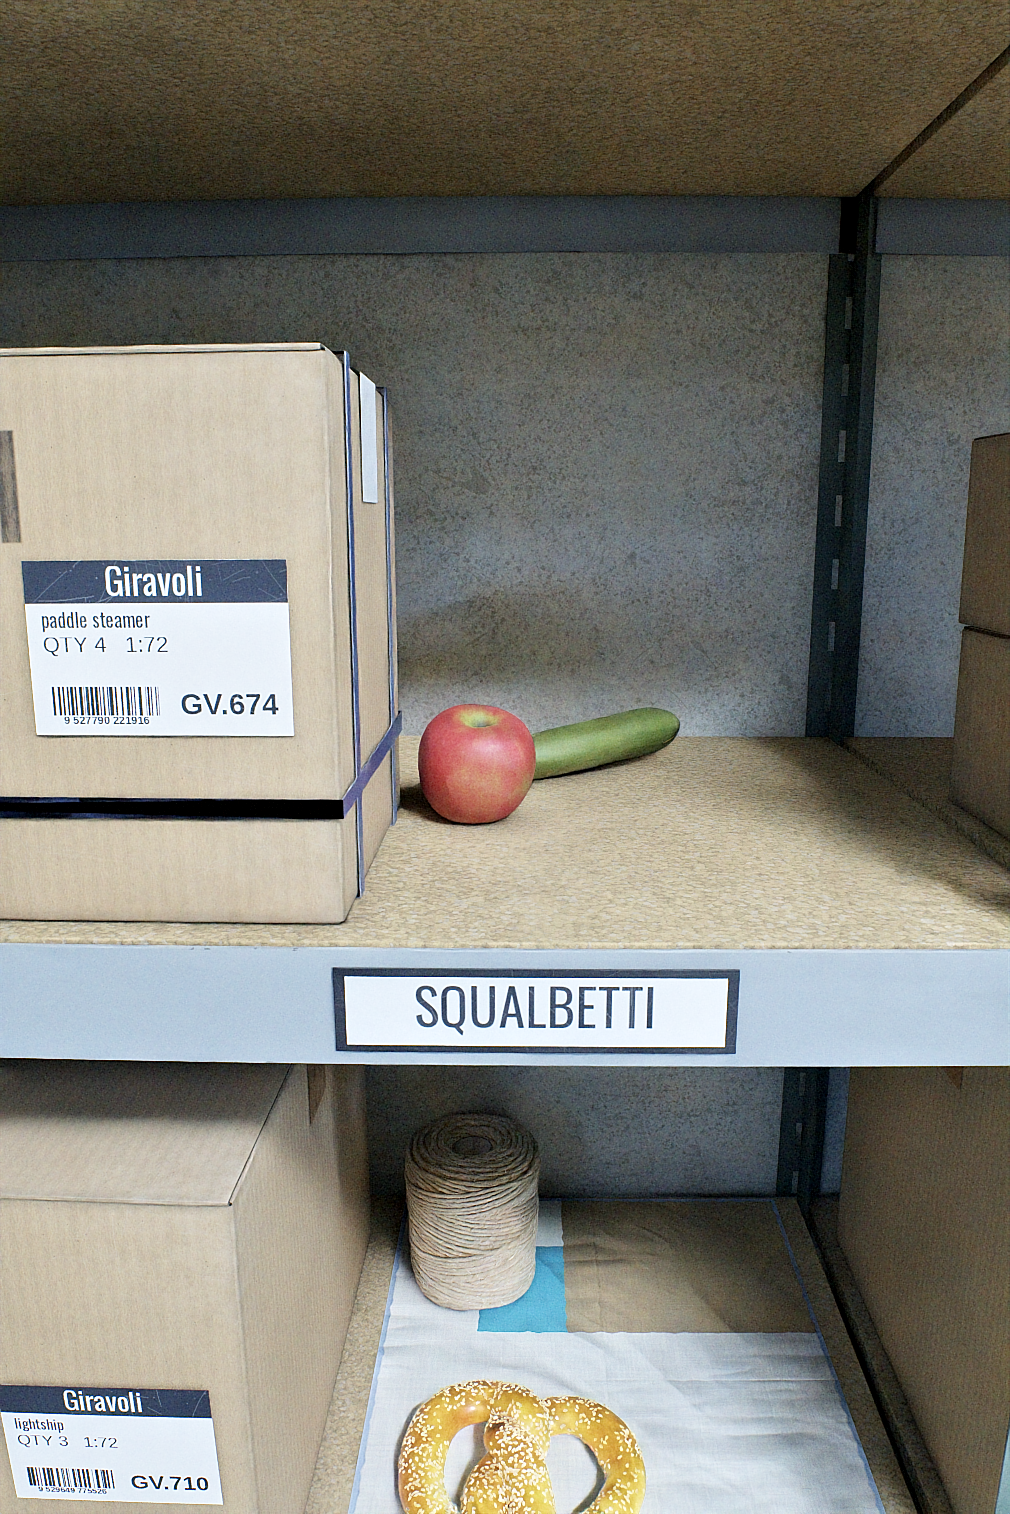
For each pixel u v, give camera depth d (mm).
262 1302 554
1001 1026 451
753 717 908
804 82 585
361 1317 825
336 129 660
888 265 830
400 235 809
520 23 517
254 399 422
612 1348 792
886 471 864
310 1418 669
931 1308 692
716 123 650
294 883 464
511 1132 851
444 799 611
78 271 841
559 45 542
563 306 841
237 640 441
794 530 875
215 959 451
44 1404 528
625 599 889
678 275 835
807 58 554
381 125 654
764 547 878
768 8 499
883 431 857
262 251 813
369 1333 809
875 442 859
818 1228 931
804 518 873
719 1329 811
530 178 759
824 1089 956
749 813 651
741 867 549
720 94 604
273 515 431
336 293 842
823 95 603
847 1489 668
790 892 511
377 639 561
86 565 436
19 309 848
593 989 449
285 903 466
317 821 458
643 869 546
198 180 757
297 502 430
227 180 758
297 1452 632
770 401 854
